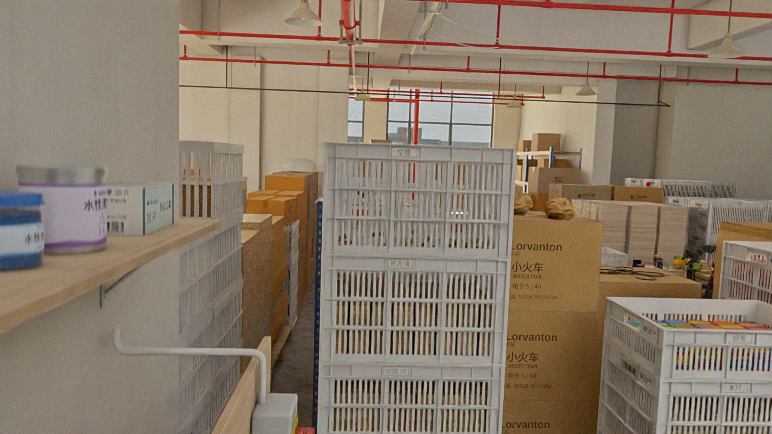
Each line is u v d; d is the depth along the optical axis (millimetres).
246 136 8681
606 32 7774
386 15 5901
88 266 729
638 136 9775
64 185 791
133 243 924
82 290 658
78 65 1073
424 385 1843
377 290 2042
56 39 994
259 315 3697
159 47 1494
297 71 8702
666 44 7831
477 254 1814
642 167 9827
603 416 2167
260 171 8808
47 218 788
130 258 795
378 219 1778
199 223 1219
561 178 9349
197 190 2366
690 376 1781
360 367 1827
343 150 1763
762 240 3093
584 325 2332
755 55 7908
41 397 980
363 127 14542
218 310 2485
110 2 1200
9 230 679
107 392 1242
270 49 8652
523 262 2295
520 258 2293
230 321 2755
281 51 8663
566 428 2374
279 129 8766
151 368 1506
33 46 926
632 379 1963
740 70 9256
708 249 4682
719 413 1797
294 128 8776
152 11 1437
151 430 1519
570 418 2372
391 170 1776
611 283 2978
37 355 964
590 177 9351
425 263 1808
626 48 7807
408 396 1844
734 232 3325
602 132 9231
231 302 2766
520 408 2354
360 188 1773
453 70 8309
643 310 2171
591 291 2320
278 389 4207
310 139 8803
